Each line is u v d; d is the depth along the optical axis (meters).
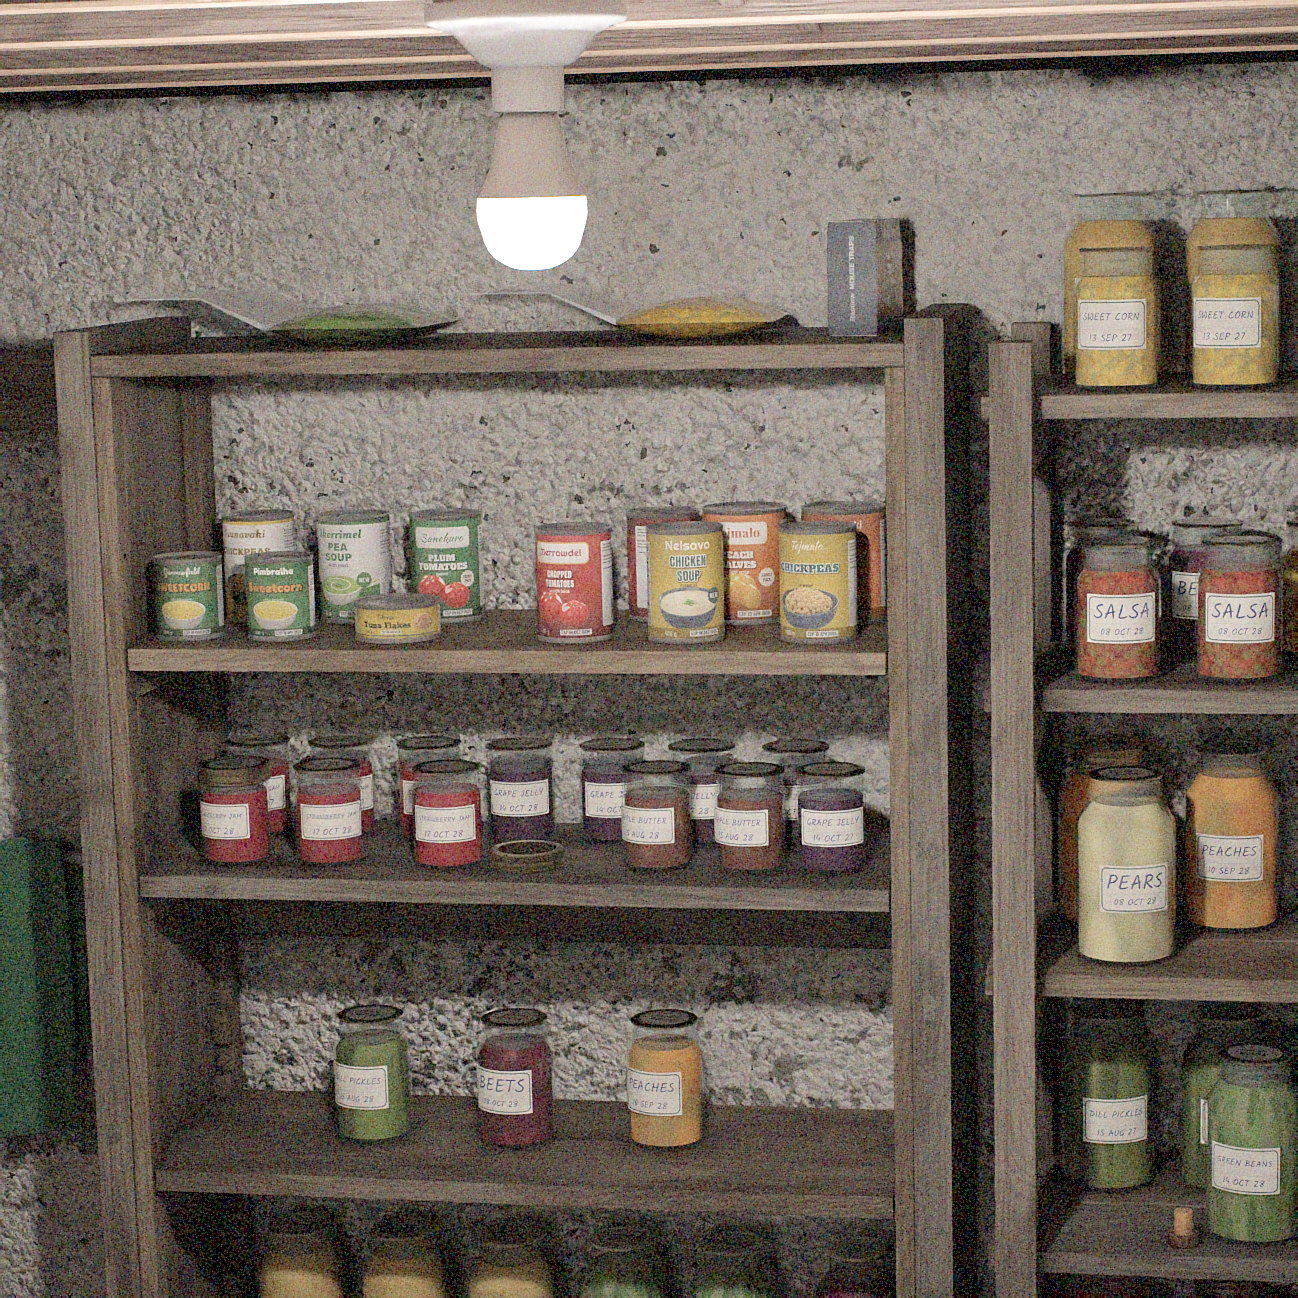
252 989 3.307
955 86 3.014
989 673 3.096
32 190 3.211
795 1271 3.241
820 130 3.044
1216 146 2.975
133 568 2.953
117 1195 3.020
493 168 1.636
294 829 3.160
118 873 2.968
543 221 1.622
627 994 3.228
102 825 2.960
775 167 3.060
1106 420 3.038
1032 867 2.735
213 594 2.975
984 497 3.074
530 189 1.620
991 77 3.005
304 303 3.175
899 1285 2.886
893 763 2.806
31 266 3.225
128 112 3.179
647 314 2.861
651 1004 3.226
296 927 3.239
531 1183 2.943
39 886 3.254
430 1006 3.273
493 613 3.106
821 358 2.757
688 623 2.869
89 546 2.916
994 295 3.038
